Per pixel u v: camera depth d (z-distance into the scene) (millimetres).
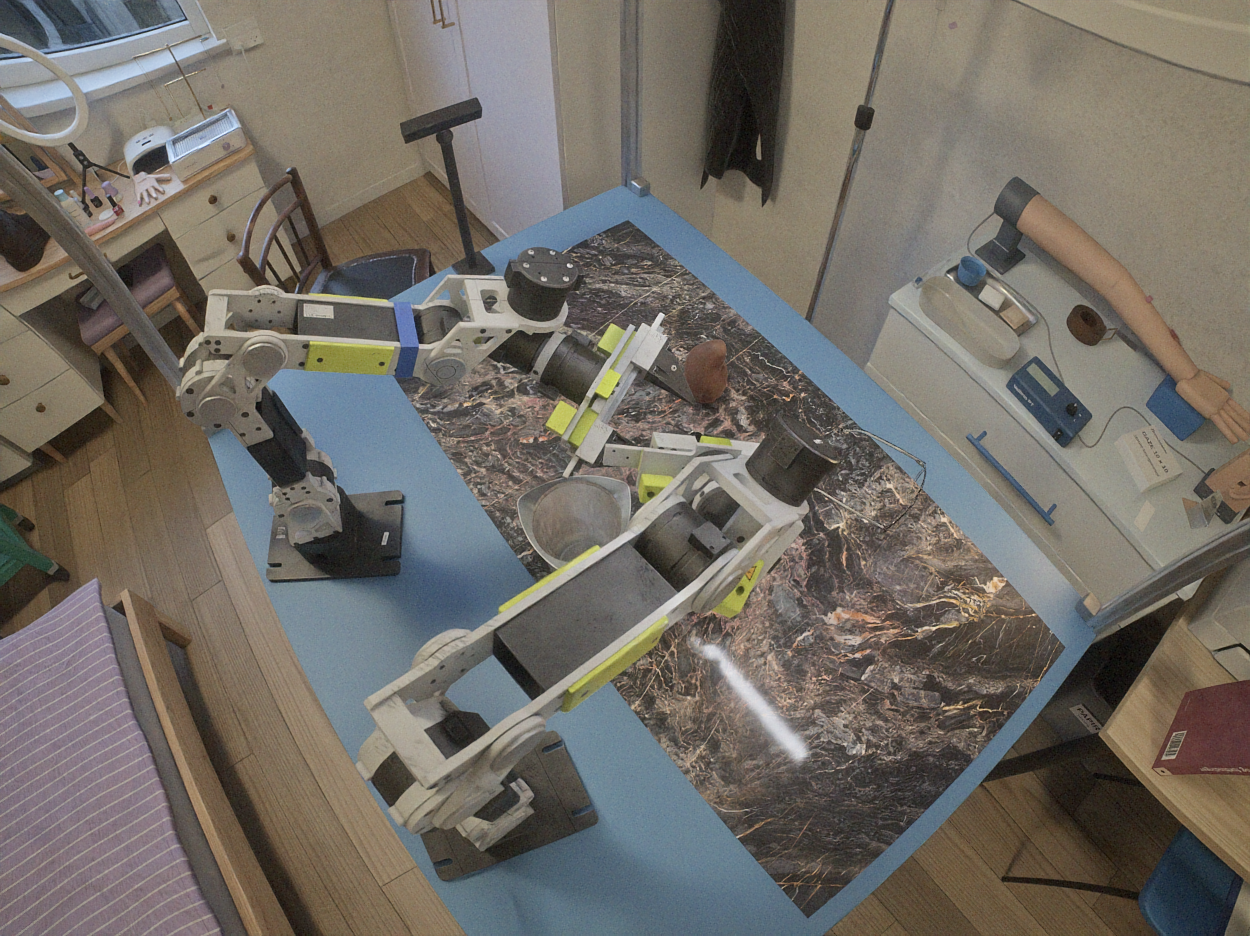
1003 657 819
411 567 899
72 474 2001
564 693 395
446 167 973
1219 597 943
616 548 464
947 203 1438
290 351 569
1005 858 1399
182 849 1027
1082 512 1056
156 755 1180
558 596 432
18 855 1000
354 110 2298
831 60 1449
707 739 783
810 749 772
